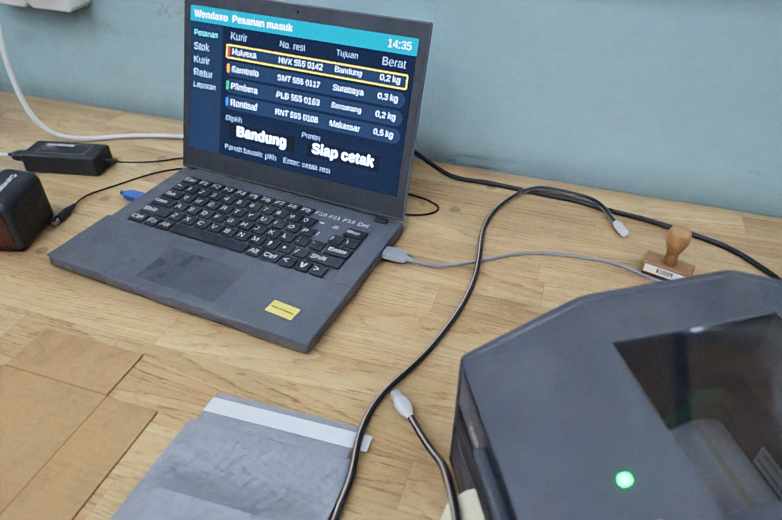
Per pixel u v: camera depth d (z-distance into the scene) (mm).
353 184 695
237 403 494
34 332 560
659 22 657
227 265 617
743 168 721
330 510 411
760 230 715
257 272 609
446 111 796
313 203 719
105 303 593
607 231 708
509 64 734
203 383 514
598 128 747
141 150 855
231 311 561
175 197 720
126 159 833
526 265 653
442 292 615
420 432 463
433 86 781
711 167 732
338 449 458
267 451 452
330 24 651
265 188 745
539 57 718
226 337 558
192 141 766
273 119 711
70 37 915
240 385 512
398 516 420
